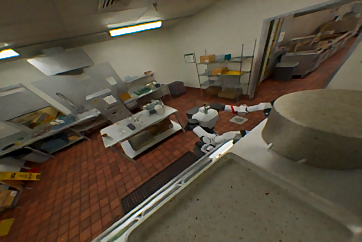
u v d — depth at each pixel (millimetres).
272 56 3533
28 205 2145
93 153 3001
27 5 929
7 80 2554
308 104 332
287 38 3492
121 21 1931
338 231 176
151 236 222
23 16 1057
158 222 238
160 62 4249
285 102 364
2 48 1623
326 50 3371
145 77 4218
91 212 1774
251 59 2675
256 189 245
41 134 2971
